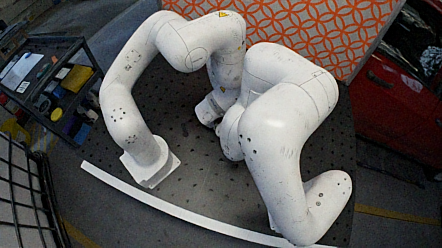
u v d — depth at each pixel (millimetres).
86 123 1351
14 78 725
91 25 2577
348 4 462
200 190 529
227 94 479
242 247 1080
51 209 1017
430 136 756
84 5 3271
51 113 910
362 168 1334
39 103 954
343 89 747
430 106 635
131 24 2441
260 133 177
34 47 873
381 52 655
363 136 1196
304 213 196
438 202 1023
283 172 177
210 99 501
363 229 1060
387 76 699
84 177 1289
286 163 174
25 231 648
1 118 1168
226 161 575
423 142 841
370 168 1276
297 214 195
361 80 793
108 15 2722
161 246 1074
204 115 521
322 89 194
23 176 891
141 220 1159
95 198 1212
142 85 730
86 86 980
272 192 198
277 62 230
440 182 1142
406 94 693
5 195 630
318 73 206
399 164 1222
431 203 1040
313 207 247
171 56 270
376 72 720
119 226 1123
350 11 480
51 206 1032
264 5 626
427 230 902
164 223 1158
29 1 3061
